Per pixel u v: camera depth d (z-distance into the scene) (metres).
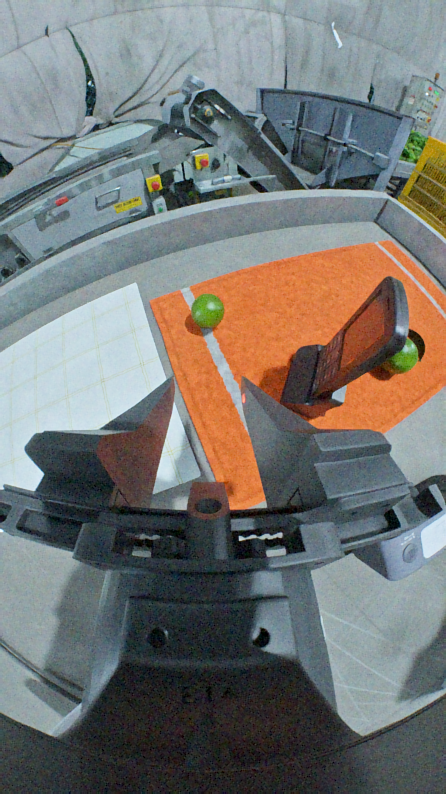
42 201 0.657
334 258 0.321
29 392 0.277
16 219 0.640
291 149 1.147
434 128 1.173
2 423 0.263
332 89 0.985
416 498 0.053
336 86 0.945
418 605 0.125
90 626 0.155
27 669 0.106
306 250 0.338
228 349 0.268
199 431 0.233
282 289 0.299
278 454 0.075
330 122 0.752
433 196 0.445
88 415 0.255
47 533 0.051
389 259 0.317
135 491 0.074
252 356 0.261
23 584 0.173
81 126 1.015
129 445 0.068
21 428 0.256
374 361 0.108
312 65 0.778
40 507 0.055
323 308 0.281
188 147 0.709
